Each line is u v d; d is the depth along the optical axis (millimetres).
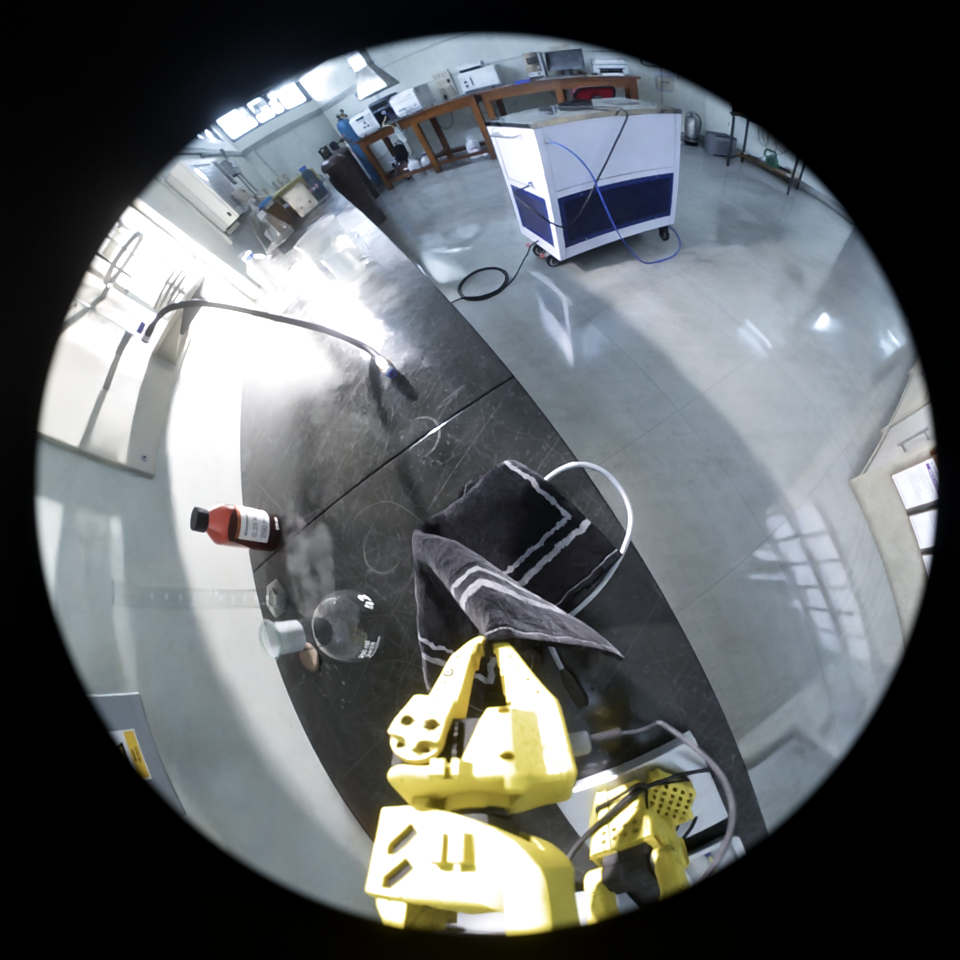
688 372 1005
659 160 701
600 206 941
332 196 1026
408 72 1220
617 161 719
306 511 388
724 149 1155
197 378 448
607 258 1270
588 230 1061
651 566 897
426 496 331
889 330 548
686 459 940
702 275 1075
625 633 234
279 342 574
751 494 825
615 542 258
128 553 204
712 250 1086
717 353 977
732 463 875
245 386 582
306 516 386
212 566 337
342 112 1582
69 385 131
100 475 188
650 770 169
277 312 642
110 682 101
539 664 225
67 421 130
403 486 343
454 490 322
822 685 499
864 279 632
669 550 889
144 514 251
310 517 383
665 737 189
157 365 327
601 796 152
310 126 1641
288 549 385
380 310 458
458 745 83
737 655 703
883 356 583
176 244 409
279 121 1252
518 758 70
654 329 1094
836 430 709
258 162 1445
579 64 830
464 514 289
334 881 123
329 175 1559
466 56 1026
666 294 1114
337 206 874
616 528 261
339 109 1634
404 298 445
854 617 514
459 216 1814
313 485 396
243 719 237
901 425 422
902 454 356
